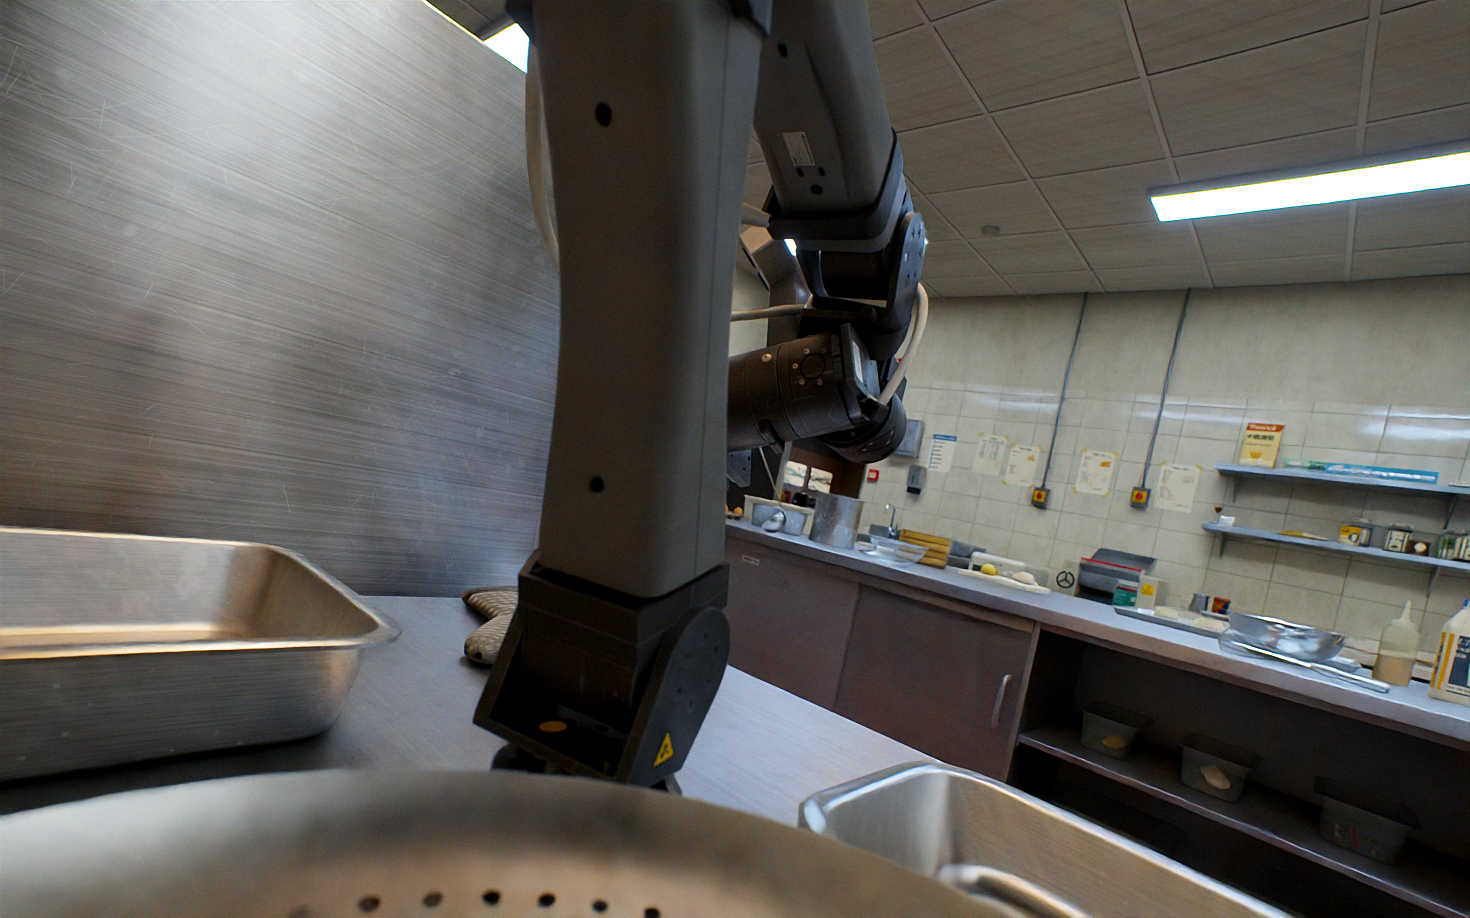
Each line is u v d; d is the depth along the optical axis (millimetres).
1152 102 2832
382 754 383
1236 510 4192
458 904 148
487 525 835
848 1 284
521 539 873
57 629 459
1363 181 3023
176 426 602
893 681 2168
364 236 683
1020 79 2852
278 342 646
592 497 248
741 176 235
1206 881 298
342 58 647
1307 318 4098
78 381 556
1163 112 2881
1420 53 2407
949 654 2061
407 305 724
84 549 468
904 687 2142
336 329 679
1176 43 2518
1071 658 2180
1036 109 3019
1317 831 1640
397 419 736
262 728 357
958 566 4995
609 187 222
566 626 253
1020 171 3529
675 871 158
